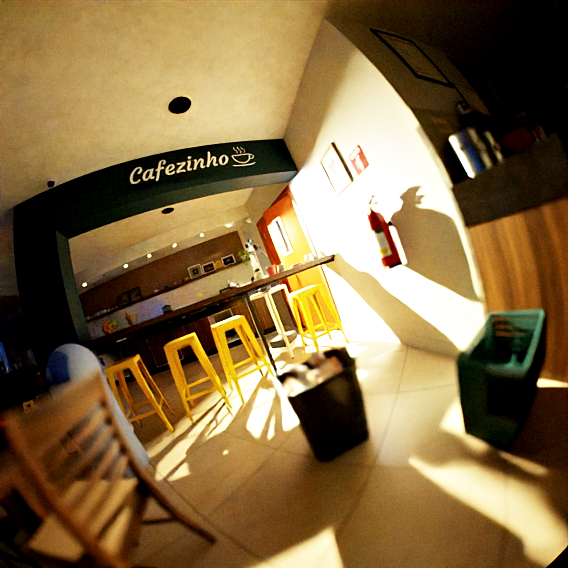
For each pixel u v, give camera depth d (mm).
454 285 1098
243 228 4807
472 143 690
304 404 864
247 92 1663
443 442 652
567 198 306
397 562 238
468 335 1054
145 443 1463
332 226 2407
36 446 193
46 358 1339
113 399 1224
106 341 1720
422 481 525
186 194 2234
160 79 1161
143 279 4798
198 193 2326
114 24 534
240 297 4454
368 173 1508
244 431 1407
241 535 533
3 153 763
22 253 1350
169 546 455
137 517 362
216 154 2285
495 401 467
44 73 526
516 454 334
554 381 430
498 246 723
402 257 1508
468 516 260
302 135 2170
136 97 1217
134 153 1845
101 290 4607
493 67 1189
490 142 725
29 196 1387
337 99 1394
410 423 888
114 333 1646
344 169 1743
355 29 957
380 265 1816
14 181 1083
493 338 746
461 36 875
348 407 904
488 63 1149
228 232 5120
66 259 1688
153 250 4219
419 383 1167
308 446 1053
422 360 1395
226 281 5077
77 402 372
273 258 4272
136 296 4658
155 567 301
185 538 515
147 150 1904
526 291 609
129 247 4144
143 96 1244
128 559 193
